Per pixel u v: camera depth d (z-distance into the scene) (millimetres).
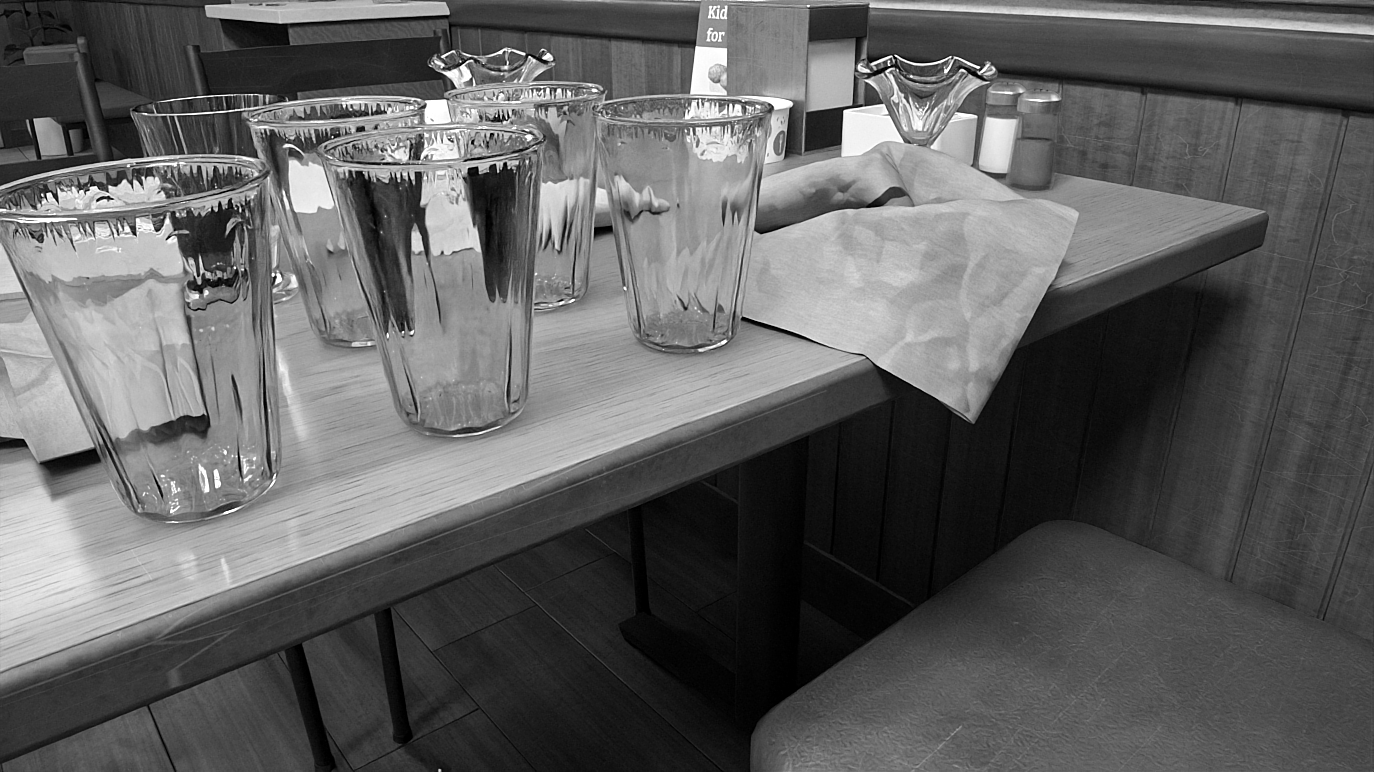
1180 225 737
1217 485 947
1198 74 853
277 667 1374
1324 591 889
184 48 1228
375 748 1230
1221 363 913
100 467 387
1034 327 585
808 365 482
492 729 1262
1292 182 823
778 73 998
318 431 417
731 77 1049
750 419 444
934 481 1242
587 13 1545
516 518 374
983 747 586
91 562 324
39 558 326
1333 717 601
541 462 390
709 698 1274
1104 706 615
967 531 1220
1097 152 956
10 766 1191
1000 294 500
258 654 321
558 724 1271
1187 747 581
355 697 1318
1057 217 514
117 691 293
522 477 378
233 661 316
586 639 1433
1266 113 824
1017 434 1121
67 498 364
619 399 446
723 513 1628
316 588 327
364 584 339
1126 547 794
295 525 346
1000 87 869
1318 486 870
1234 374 906
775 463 1025
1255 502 921
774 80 1005
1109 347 1001
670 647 1351
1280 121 817
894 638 691
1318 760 568
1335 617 887
